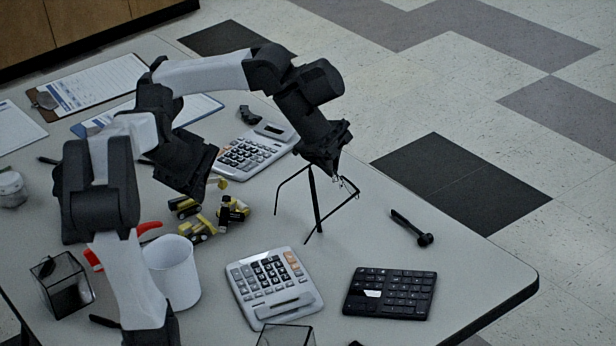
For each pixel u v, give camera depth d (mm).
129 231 1305
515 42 4056
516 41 4063
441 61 3987
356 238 1801
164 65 1720
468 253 1723
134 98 2384
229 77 1662
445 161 3349
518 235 2952
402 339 1558
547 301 2685
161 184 2041
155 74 1697
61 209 1948
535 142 3383
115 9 4429
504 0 4432
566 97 3621
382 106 3727
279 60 1637
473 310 1595
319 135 1695
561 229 2951
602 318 2599
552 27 4138
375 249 1766
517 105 3613
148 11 4533
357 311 1613
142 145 1431
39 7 4209
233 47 4346
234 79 1660
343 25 4403
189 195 1652
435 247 1749
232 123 2225
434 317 1593
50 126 2324
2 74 4310
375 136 3546
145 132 1445
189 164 1647
